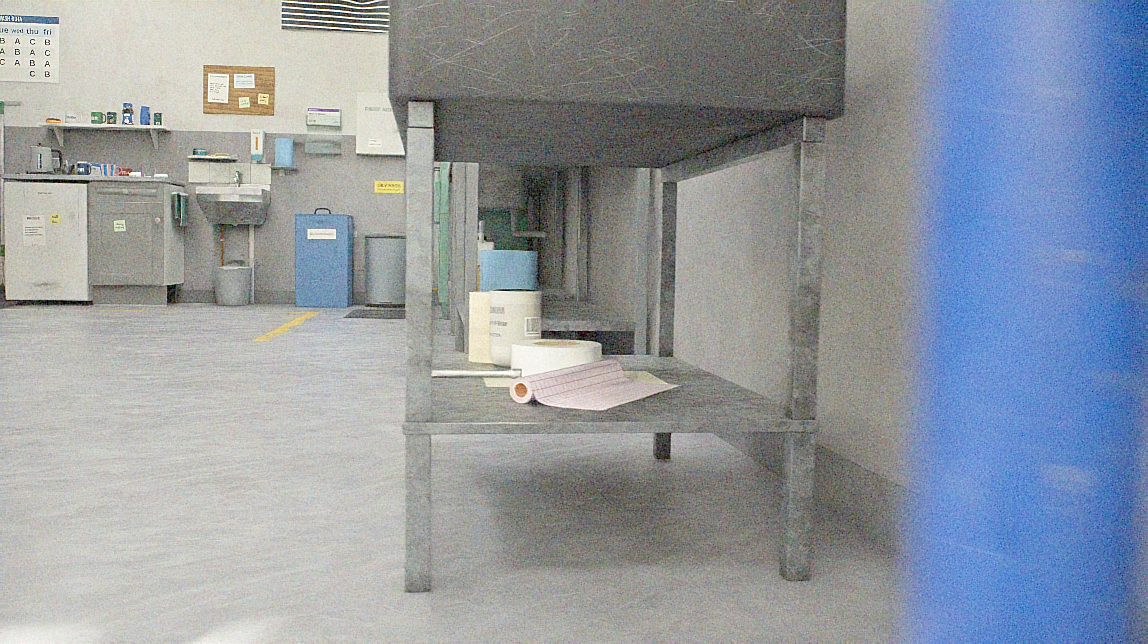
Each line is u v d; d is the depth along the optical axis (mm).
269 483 1825
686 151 1763
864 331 1588
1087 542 97
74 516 1569
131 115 7335
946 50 104
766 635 1136
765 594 1276
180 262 7472
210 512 1615
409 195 1224
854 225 1629
